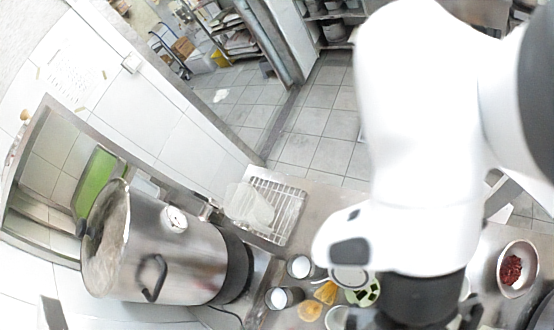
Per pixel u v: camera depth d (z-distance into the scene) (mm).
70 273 374
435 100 97
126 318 382
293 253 673
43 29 425
